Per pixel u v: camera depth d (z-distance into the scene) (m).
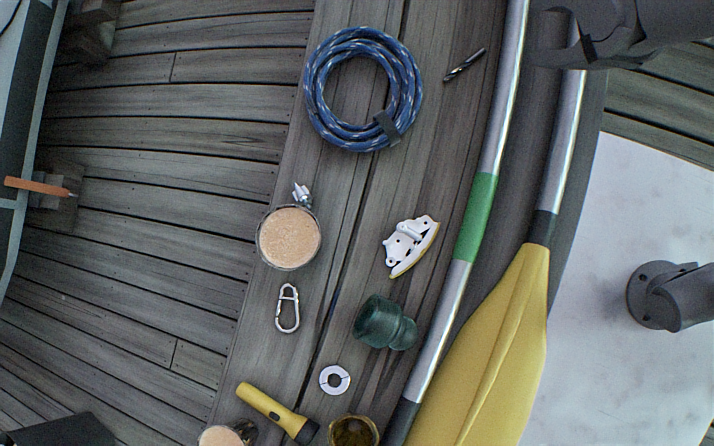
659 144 0.583
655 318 0.321
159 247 1.545
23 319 2.105
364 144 0.505
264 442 0.702
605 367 0.419
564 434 0.462
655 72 0.543
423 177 0.496
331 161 0.571
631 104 0.605
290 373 0.659
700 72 0.464
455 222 0.481
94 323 1.799
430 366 0.503
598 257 0.410
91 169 1.700
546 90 0.371
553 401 0.471
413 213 0.513
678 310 0.282
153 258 1.569
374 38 0.487
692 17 0.123
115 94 1.571
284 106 1.183
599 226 0.402
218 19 1.253
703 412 0.326
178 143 1.434
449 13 0.421
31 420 2.179
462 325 0.494
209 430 0.645
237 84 1.265
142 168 1.543
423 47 0.456
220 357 1.452
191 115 1.384
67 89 1.732
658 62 0.530
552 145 0.370
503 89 0.387
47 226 1.673
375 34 0.473
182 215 1.468
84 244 1.776
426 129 0.481
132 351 1.690
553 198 0.377
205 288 1.452
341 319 0.599
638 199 0.360
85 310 1.822
